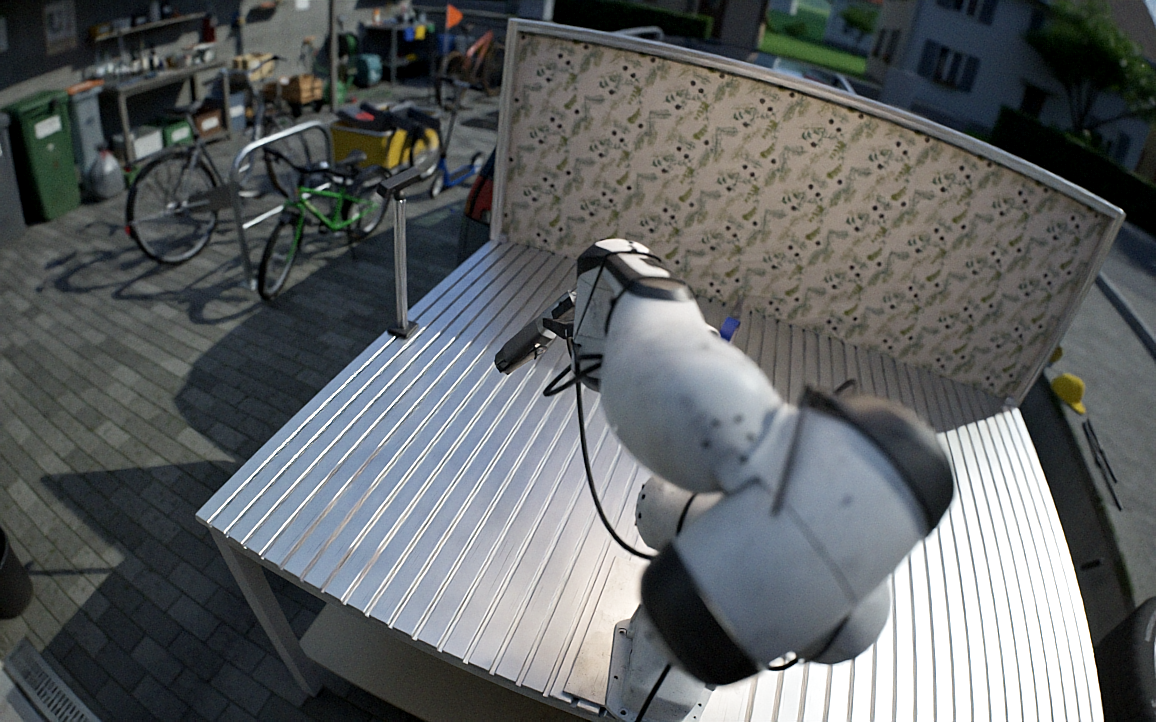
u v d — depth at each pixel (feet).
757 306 5.661
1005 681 2.637
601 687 2.567
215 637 5.025
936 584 3.237
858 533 0.927
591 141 5.318
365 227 12.044
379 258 11.560
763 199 5.054
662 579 1.039
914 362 5.335
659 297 1.564
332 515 3.179
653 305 1.549
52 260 10.138
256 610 3.700
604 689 2.560
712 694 2.579
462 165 16.555
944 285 4.811
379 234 12.419
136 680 4.385
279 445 3.528
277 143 16.965
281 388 8.152
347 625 4.753
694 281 5.760
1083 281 4.128
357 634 4.703
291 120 12.877
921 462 0.942
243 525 3.001
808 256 5.188
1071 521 6.320
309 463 3.456
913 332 5.176
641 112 5.001
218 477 6.664
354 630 4.728
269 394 8.008
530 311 5.166
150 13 13.112
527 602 2.976
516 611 2.882
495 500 3.498
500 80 26.742
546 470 3.708
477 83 26.272
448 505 3.377
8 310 8.519
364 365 4.287
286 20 19.101
